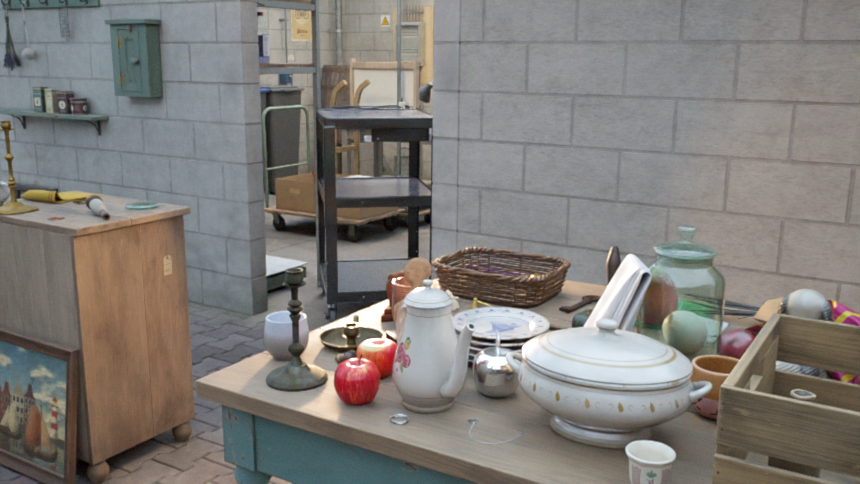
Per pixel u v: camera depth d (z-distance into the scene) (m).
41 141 5.051
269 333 1.541
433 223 3.651
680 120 3.006
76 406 2.555
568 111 3.227
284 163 8.124
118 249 2.591
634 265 1.427
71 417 2.544
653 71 3.027
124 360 2.662
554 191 3.320
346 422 1.303
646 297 1.726
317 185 4.554
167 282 2.775
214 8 4.107
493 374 1.370
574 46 3.167
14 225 2.600
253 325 4.203
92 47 4.645
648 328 1.768
